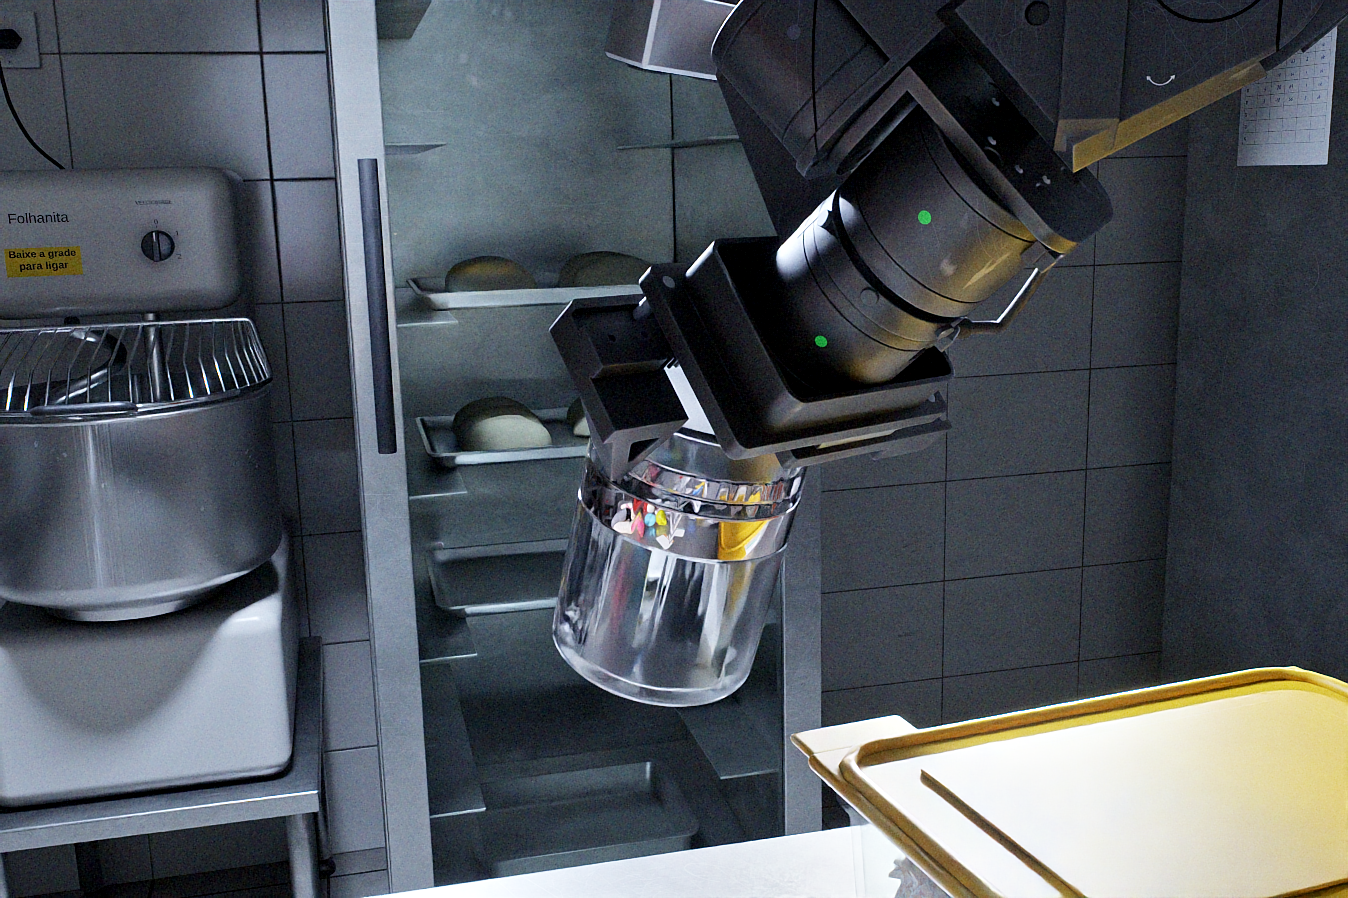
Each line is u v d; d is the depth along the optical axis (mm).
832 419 438
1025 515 2633
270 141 2172
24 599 1613
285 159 2183
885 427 461
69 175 1709
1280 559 2176
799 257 418
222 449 1656
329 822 2359
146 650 1696
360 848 2440
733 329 422
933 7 368
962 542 2612
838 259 404
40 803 1711
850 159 405
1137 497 2686
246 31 2132
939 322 409
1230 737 457
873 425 452
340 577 2336
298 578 2319
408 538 1662
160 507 1607
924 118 378
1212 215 2281
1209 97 341
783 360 429
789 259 423
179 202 1734
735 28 391
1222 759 441
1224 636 2333
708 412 420
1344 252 1988
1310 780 424
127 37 2093
